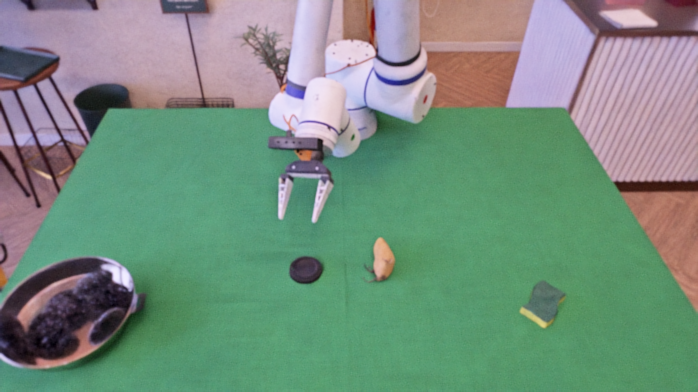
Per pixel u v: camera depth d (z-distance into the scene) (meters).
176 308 1.192
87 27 2.399
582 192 1.519
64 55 2.493
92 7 2.325
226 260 1.303
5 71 1.960
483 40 3.728
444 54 3.733
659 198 2.582
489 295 1.232
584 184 1.547
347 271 1.282
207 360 1.093
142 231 1.375
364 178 1.554
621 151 2.394
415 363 1.095
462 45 3.739
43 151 2.134
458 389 1.053
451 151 1.662
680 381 1.073
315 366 1.087
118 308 1.098
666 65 2.100
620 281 1.270
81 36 2.428
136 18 2.376
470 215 1.439
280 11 2.374
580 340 1.143
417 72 1.411
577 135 1.739
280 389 1.047
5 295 1.212
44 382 1.051
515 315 1.190
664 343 1.140
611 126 2.295
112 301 1.148
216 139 1.694
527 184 1.543
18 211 2.449
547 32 2.453
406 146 1.679
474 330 1.159
